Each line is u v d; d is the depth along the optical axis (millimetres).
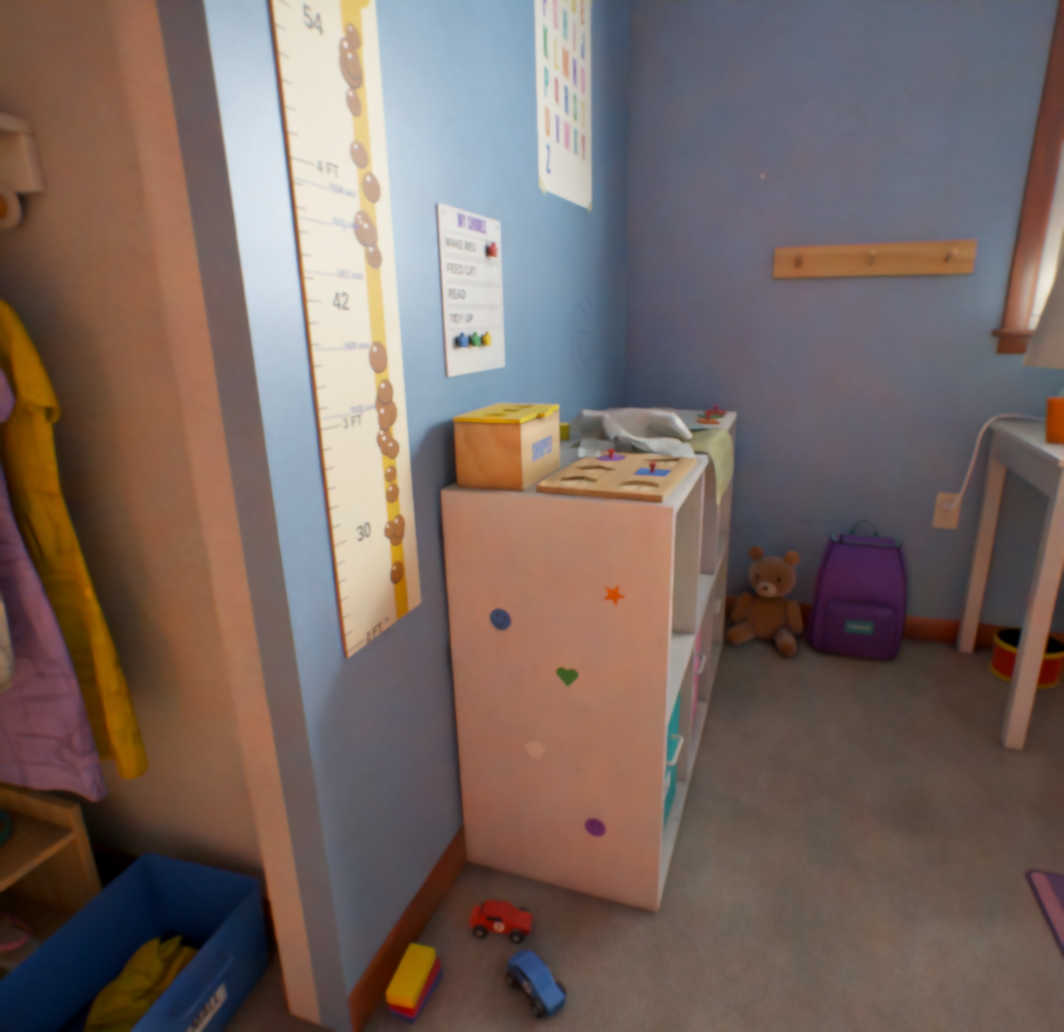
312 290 789
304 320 788
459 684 1221
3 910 1177
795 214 2005
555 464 1241
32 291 942
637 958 1130
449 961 1130
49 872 1148
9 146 859
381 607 986
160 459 951
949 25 1763
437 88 1020
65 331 943
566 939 1168
